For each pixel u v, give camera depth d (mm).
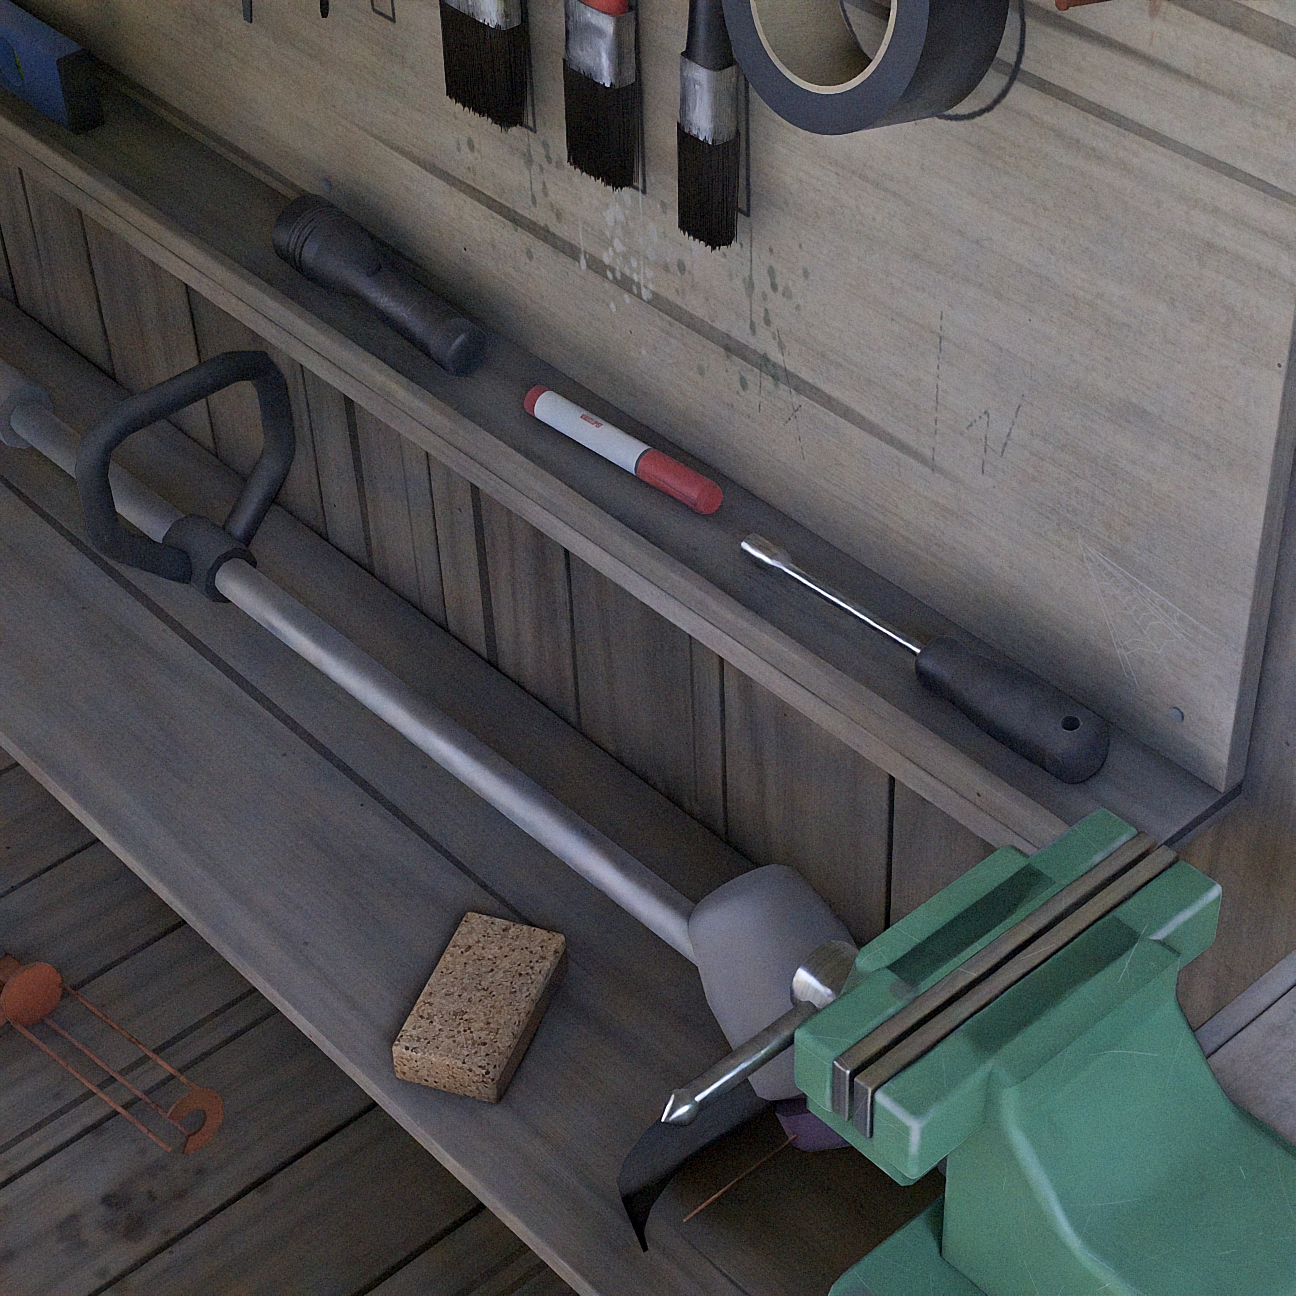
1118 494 1150
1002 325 1156
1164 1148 821
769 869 1321
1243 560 1108
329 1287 1966
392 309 1472
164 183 1633
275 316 1504
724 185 1234
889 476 1272
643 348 1386
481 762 1474
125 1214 2025
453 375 1456
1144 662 1190
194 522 1648
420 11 1399
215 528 1648
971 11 1028
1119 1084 816
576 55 1269
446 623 1771
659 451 1376
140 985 2203
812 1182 1406
